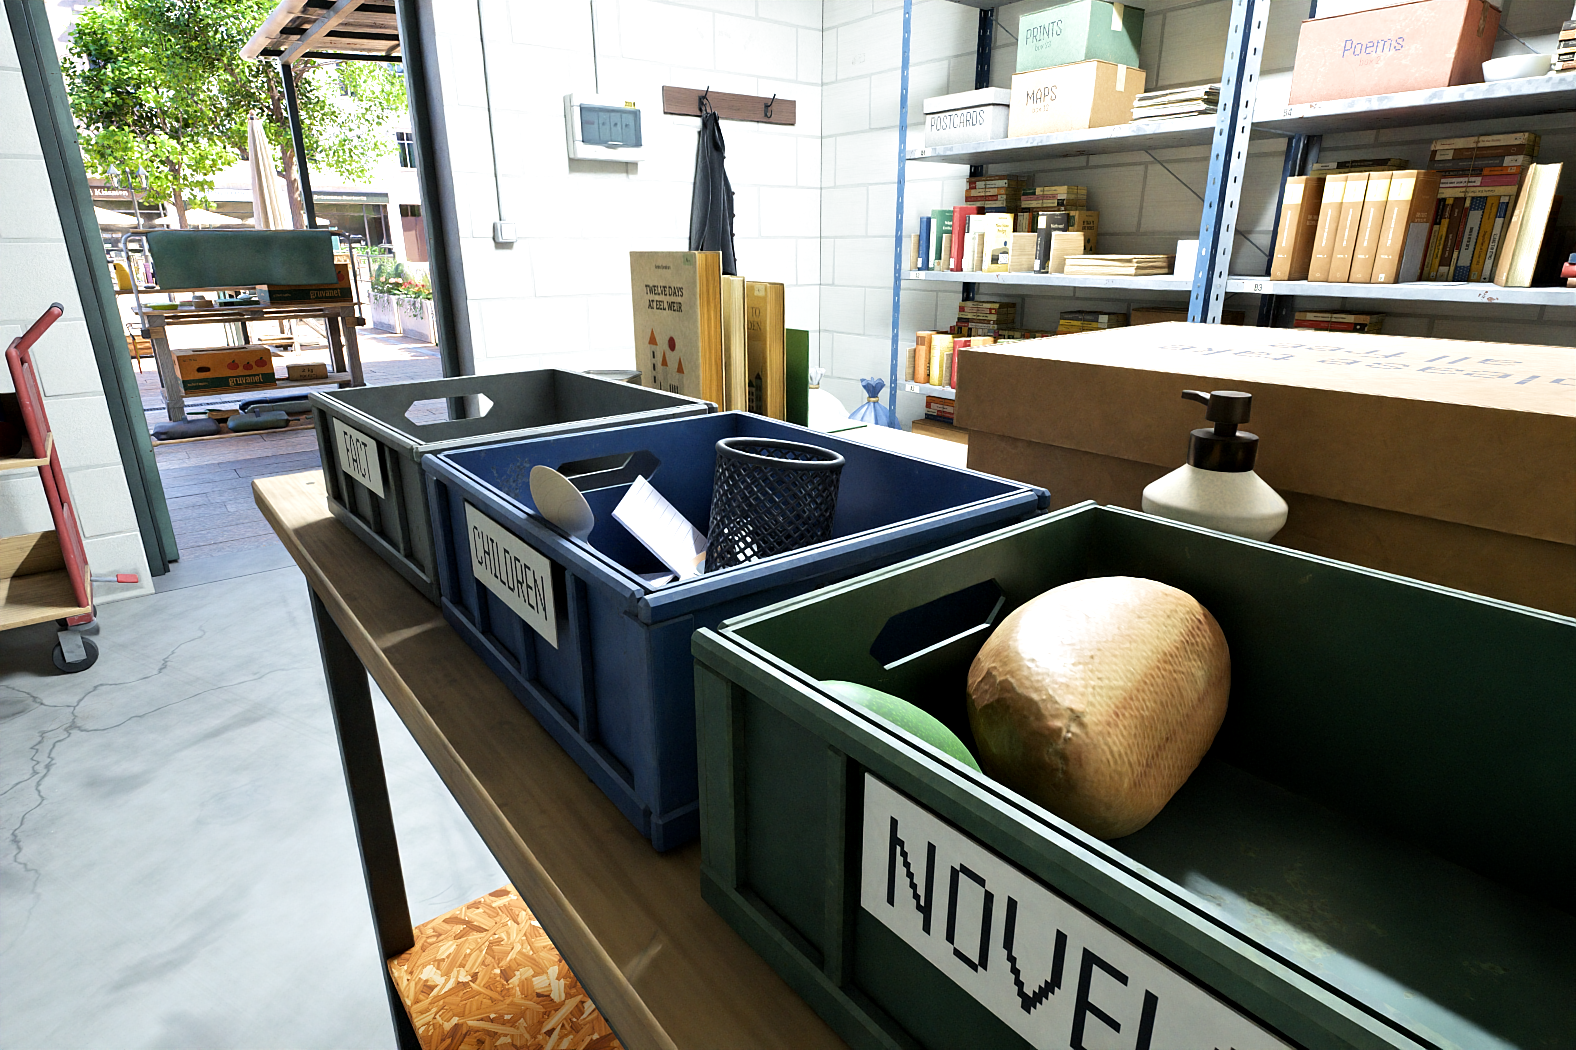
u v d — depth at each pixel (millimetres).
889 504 552
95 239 2779
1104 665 321
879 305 3976
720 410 1019
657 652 331
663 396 760
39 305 2508
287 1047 1241
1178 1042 172
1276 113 2141
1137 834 357
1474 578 408
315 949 1413
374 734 1029
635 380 999
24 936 1444
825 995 275
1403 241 2022
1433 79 1950
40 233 2471
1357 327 2347
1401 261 2046
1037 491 462
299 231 5366
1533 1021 270
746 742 297
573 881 349
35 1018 1290
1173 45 2727
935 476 515
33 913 1494
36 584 2444
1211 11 2621
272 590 2883
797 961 285
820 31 3911
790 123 3910
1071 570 432
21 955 1405
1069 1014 193
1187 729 340
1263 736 388
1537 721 309
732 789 300
